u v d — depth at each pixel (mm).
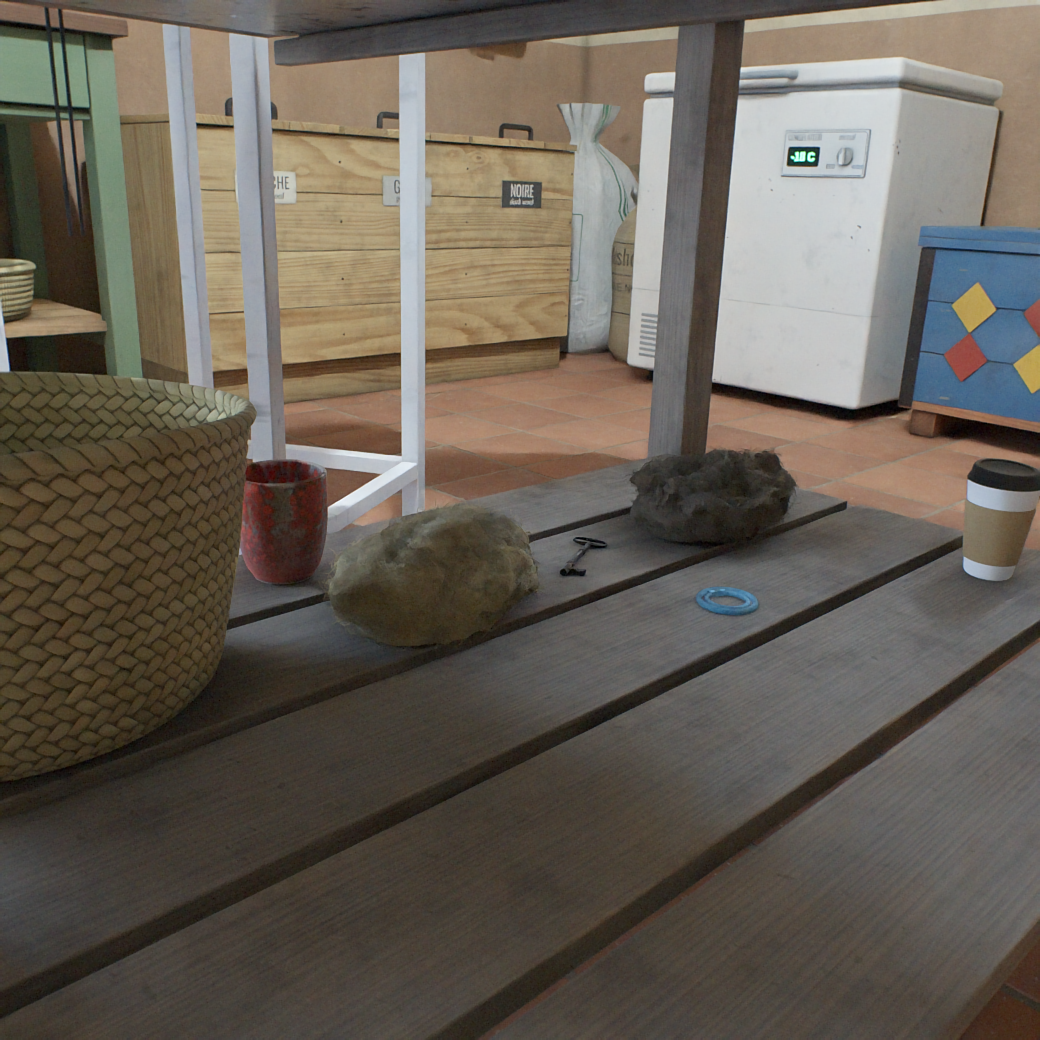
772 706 703
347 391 2546
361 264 2446
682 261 1303
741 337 2608
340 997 439
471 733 654
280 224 2271
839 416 2493
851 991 453
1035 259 2084
